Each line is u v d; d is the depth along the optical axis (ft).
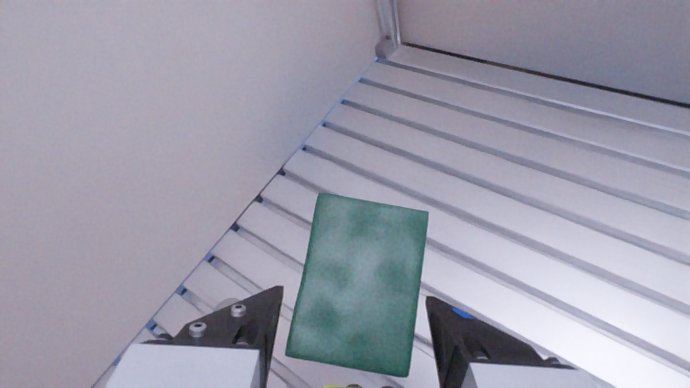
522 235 1.192
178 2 1.000
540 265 1.131
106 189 1.034
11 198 0.877
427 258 1.217
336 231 0.646
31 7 0.783
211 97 1.180
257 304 0.577
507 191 1.296
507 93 1.524
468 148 1.405
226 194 1.377
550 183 1.261
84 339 1.153
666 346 0.964
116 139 1.006
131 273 1.193
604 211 1.174
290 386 1.109
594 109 1.374
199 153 1.222
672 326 0.983
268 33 1.259
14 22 0.772
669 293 1.023
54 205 0.950
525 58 1.509
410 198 1.347
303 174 1.512
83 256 1.055
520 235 1.195
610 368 0.964
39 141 0.877
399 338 0.605
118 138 1.009
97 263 1.094
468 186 1.322
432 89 1.601
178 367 0.418
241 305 0.547
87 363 1.193
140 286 1.237
